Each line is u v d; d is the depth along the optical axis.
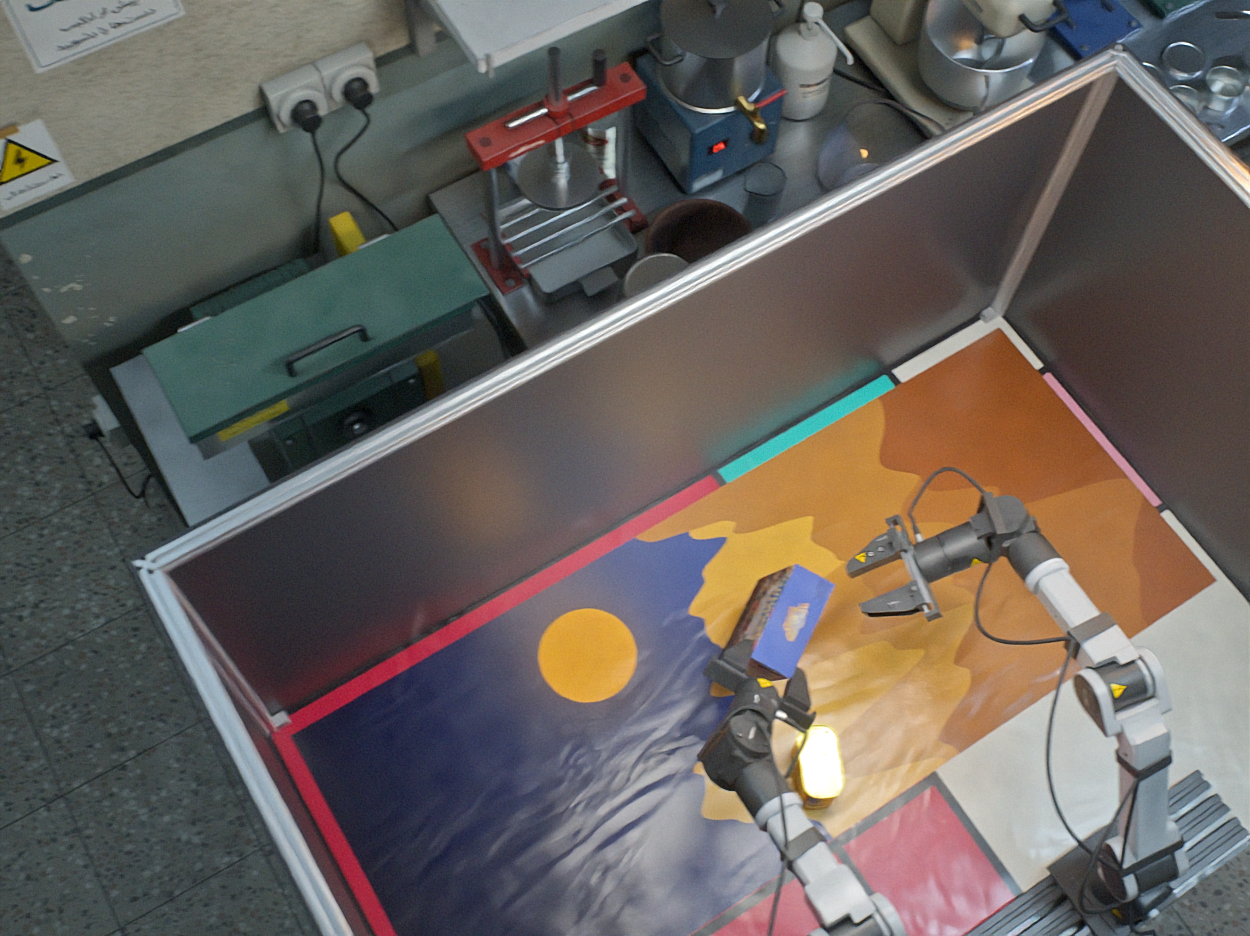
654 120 2.523
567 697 2.101
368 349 2.148
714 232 2.512
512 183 2.566
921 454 2.296
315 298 2.186
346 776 2.041
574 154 2.378
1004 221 2.133
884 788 2.052
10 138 1.957
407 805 2.024
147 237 2.267
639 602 2.170
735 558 2.207
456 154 2.524
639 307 1.658
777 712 1.793
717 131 2.430
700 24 2.310
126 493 3.200
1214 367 2.006
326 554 1.744
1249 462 2.040
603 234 2.518
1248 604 2.195
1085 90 1.916
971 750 2.081
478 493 1.852
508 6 2.003
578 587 2.179
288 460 2.241
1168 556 2.226
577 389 1.771
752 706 1.720
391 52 2.229
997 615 2.175
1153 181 1.929
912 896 1.986
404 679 2.107
